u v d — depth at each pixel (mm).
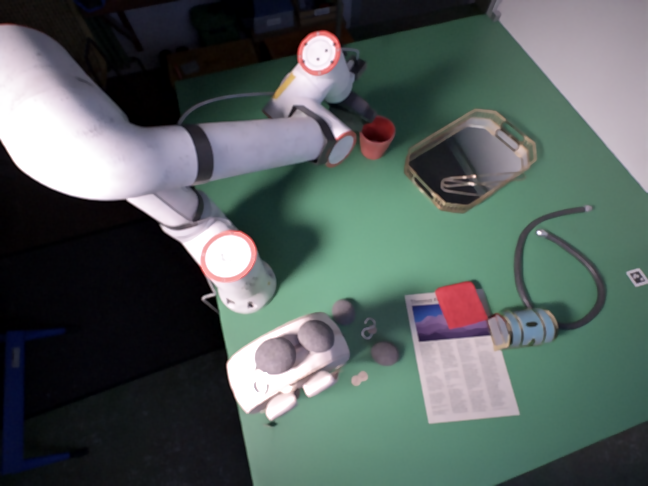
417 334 852
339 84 681
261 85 1223
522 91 1211
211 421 1578
